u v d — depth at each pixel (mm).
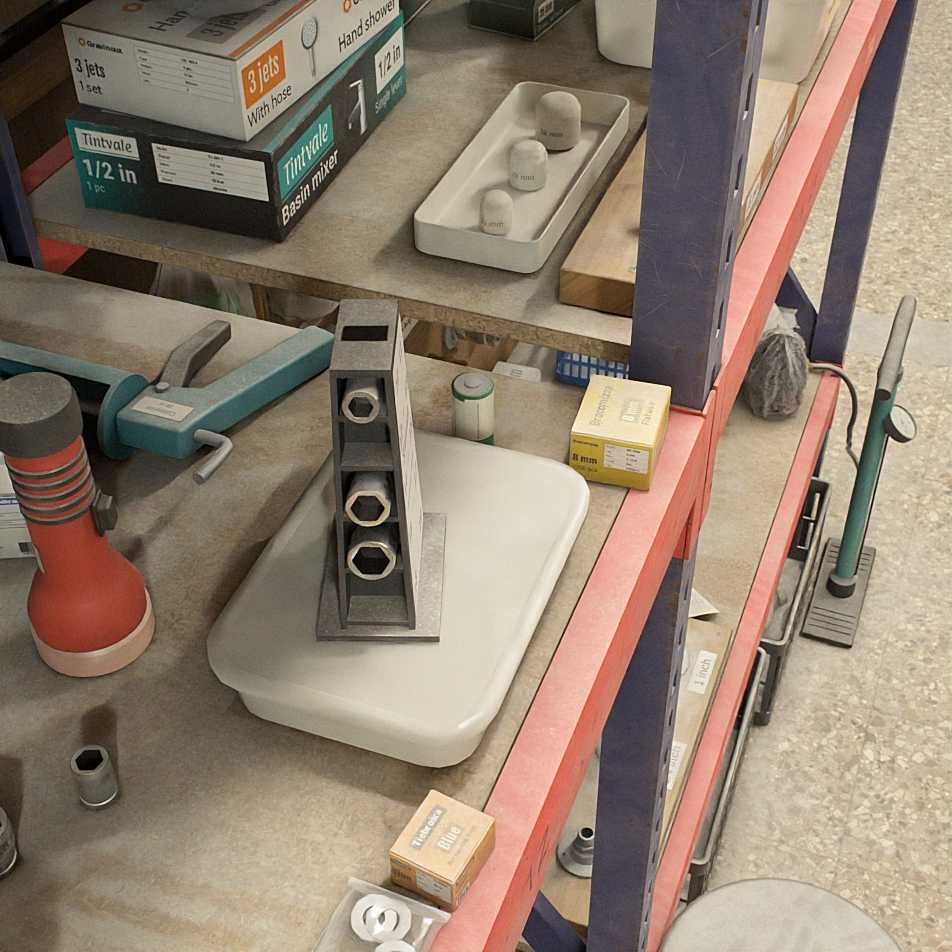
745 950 1471
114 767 701
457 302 999
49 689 739
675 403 905
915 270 3228
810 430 2155
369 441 657
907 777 2181
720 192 797
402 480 651
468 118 1205
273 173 1021
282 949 625
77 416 664
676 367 886
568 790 736
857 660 2358
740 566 1939
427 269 1031
